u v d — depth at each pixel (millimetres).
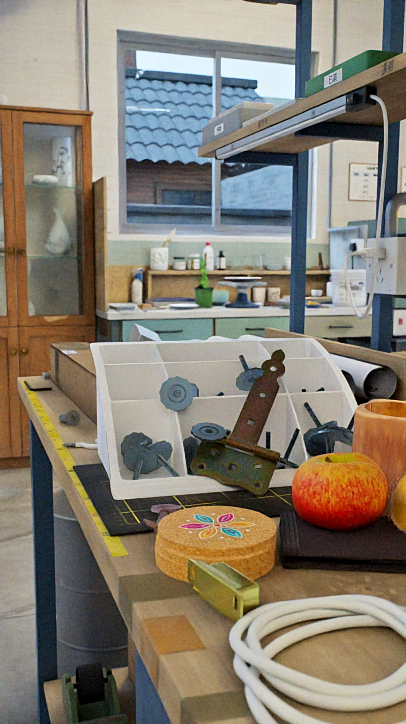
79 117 3438
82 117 3442
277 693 395
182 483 726
